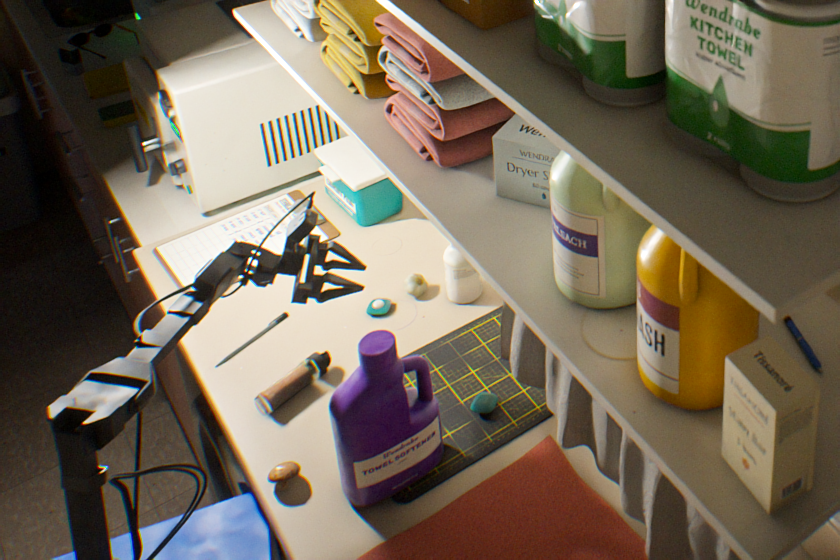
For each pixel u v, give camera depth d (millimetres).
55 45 3074
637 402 1247
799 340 1333
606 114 1198
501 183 1593
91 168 2884
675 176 1090
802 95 993
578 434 1472
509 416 1854
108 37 3126
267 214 2353
